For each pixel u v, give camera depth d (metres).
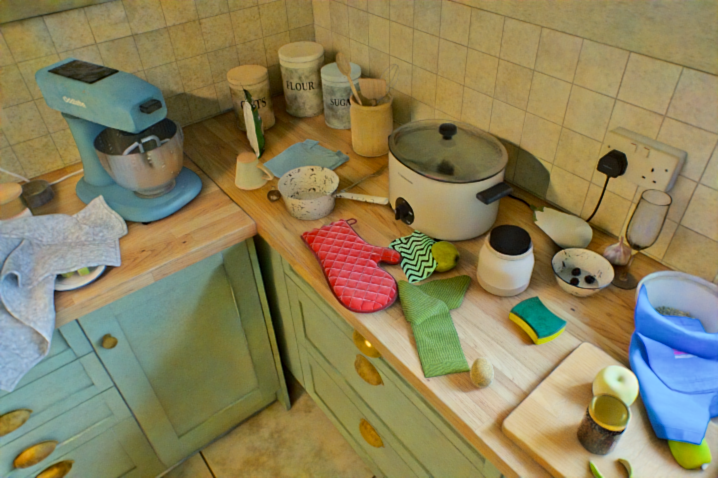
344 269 1.099
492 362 0.935
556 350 0.951
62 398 1.244
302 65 1.598
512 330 0.990
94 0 1.366
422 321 0.994
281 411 1.888
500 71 1.244
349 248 1.151
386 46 1.542
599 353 0.916
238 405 1.683
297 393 1.945
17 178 1.456
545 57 1.130
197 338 1.426
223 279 1.377
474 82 1.325
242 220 1.289
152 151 1.199
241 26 1.643
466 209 1.116
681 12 0.892
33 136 1.428
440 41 1.359
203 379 1.526
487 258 1.021
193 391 1.525
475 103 1.353
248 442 1.800
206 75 1.652
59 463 1.327
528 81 1.192
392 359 0.972
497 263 1.006
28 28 1.299
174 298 1.305
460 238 1.172
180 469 1.733
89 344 1.206
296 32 1.776
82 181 1.389
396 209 1.189
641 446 0.782
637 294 0.950
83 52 1.402
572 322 1.000
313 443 1.788
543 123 1.208
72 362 1.201
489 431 0.833
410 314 0.998
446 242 1.106
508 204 1.302
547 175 1.264
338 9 1.654
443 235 1.169
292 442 1.794
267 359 1.657
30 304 1.075
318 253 1.149
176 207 1.308
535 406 0.840
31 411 1.195
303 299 1.375
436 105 1.477
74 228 1.240
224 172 1.466
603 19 1.004
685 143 0.970
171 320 1.335
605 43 1.021
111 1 1.384
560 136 1.186
